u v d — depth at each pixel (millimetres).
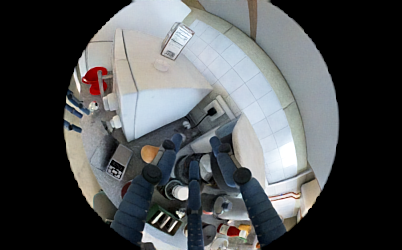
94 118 157
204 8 203
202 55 377
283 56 141
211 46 332
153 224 119
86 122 123
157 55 184
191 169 117
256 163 138
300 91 158
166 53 200
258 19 92
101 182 102
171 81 172
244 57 284
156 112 211
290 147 284
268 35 124
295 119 247
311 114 136
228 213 251
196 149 382
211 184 361
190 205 63
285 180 317
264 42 174
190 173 110
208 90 334
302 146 240
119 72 85
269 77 266
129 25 139
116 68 82
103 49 135
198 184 92
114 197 109
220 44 307
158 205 185
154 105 173
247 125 218
